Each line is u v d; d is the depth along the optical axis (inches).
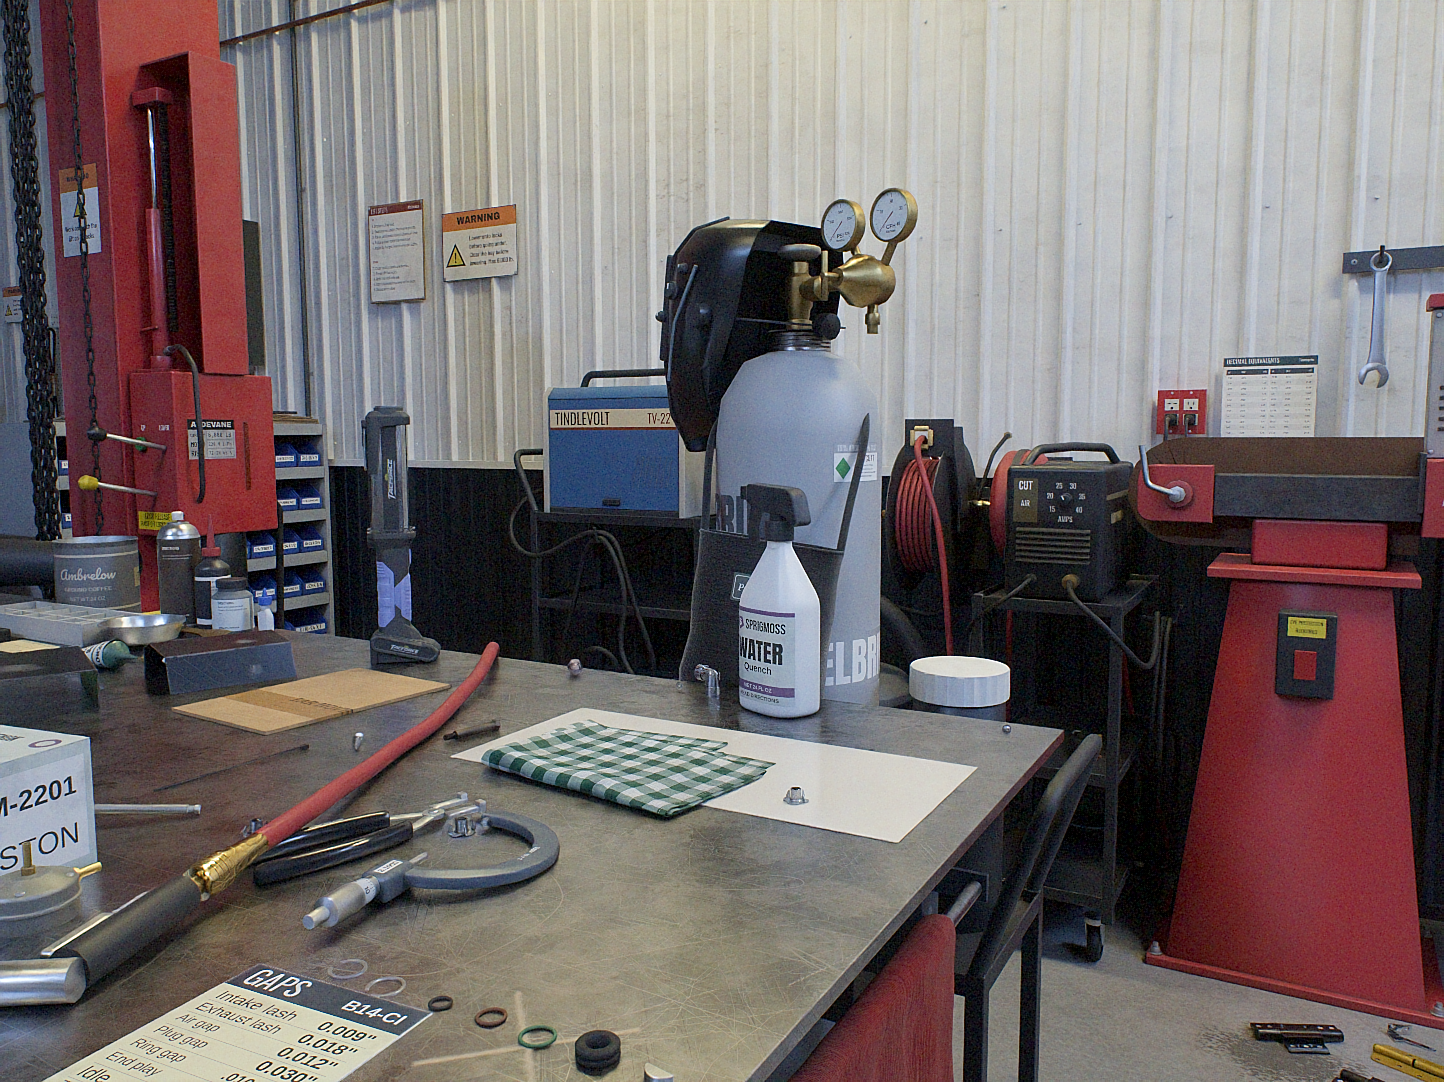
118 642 56.79
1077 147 116.57
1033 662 117.36
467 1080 20.75
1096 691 120.62
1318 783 91.10
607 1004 23.48
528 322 155.01
